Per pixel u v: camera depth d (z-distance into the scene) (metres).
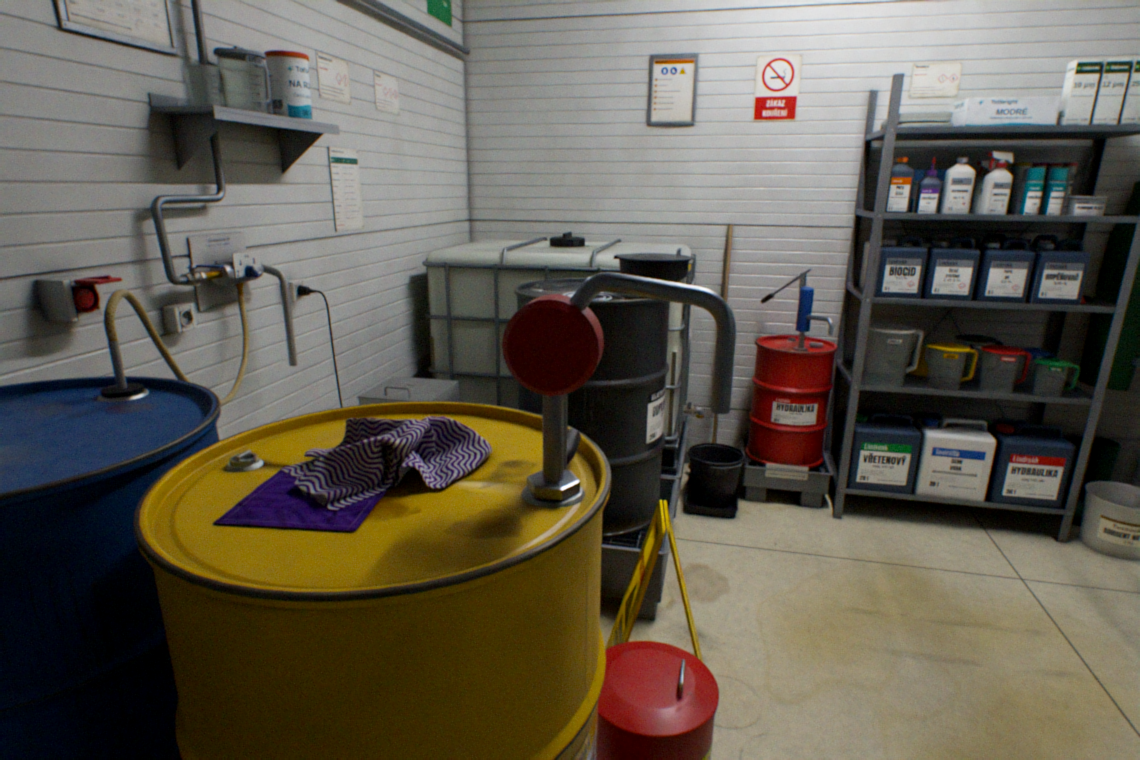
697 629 2.432
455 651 0.677
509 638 0.711
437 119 3.269
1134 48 2.897
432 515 0.799
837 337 3.514
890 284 2.931
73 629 0.900
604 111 3.451
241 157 1.973
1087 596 2.647
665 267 2.276
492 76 3.524
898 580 2.746
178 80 1.729
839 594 2.648
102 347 1.571
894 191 2.829
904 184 2.812
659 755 1.431
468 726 0.710
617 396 2.319
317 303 2.401
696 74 3.297
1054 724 2.012
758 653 2.309
